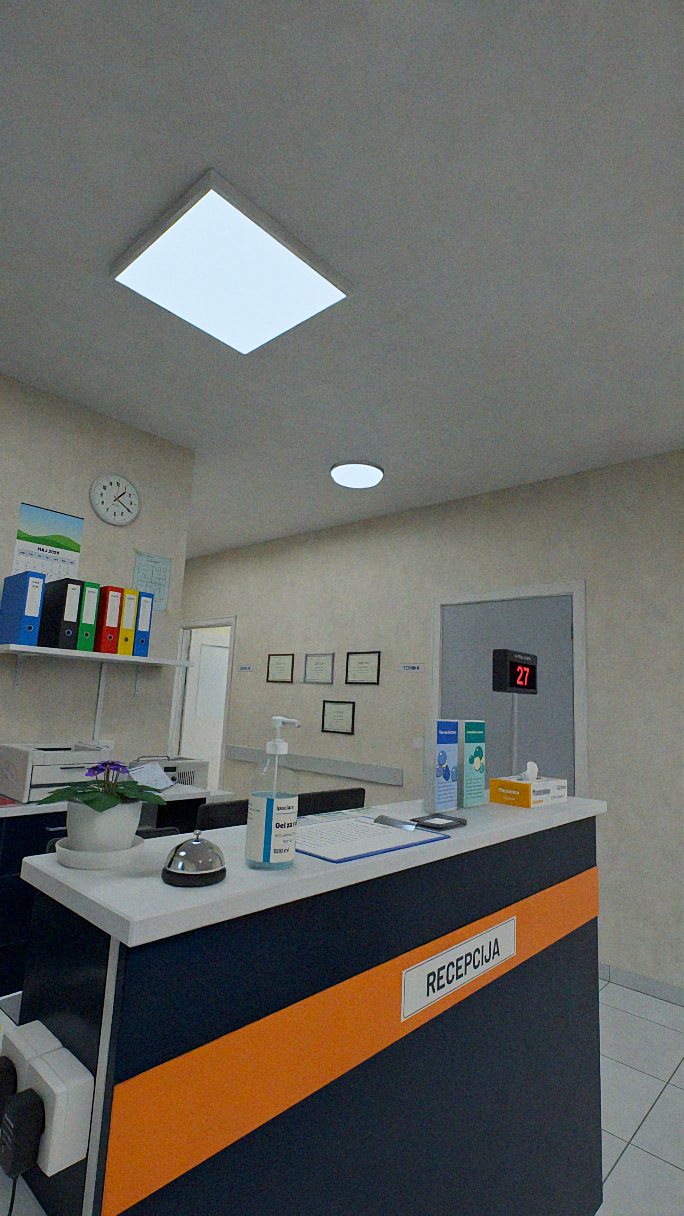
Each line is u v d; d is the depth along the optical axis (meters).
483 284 2.044
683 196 1.661
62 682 2.892
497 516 3.919
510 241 1.850
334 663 4.717
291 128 1.520
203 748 6.369
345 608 4.726
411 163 1.601
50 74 1.416
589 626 3.403
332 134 1.531
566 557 3.557
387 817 1.209
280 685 5.109
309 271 1.958
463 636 3.958
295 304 2.125
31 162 1.656
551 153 1.553
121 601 2.835
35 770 2.389
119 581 3.146
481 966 1.198
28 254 2.010
